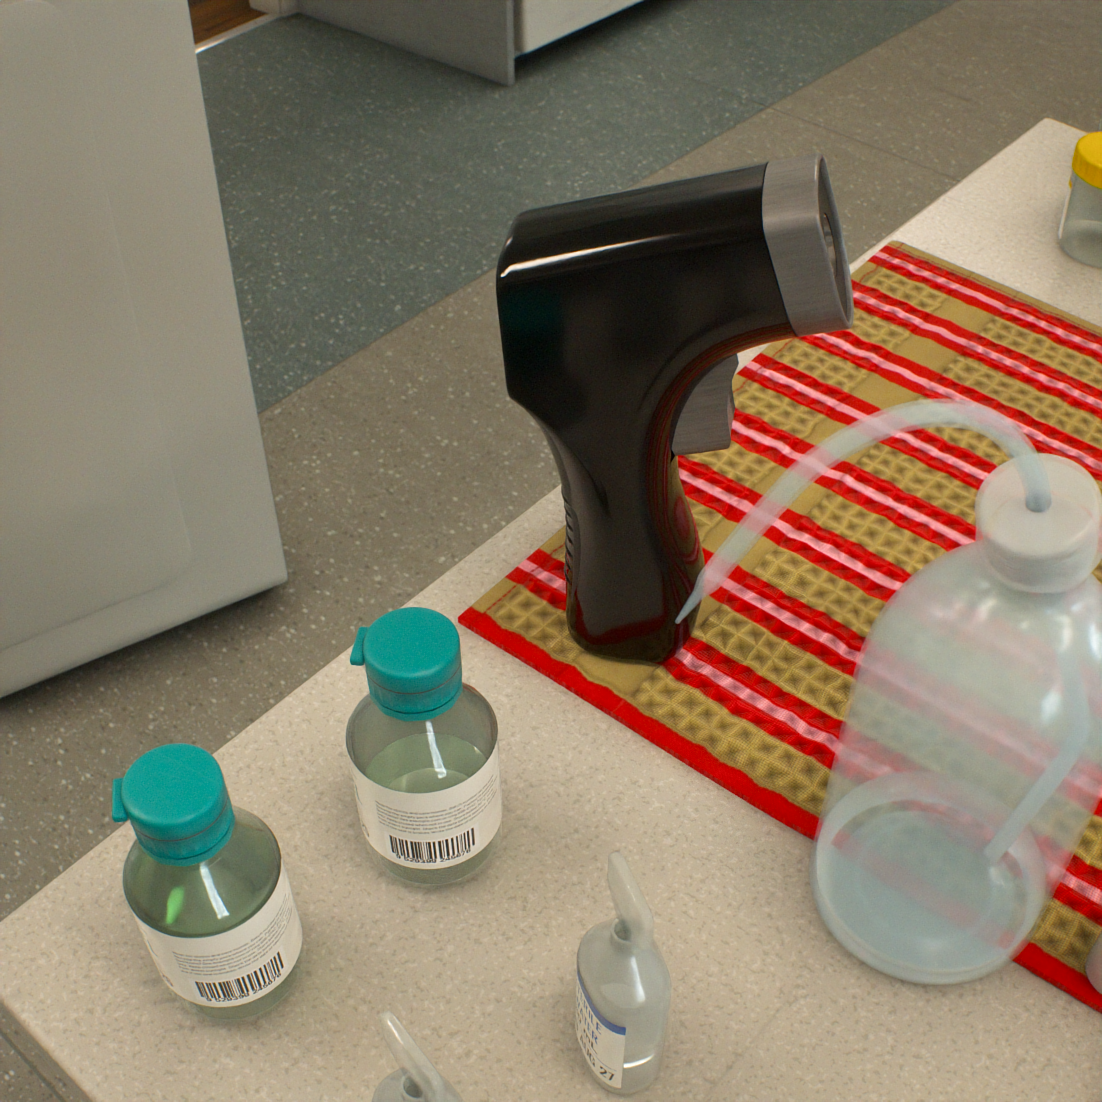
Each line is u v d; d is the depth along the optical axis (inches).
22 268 46.25
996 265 26.97
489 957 16.42
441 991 16.10
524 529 21.58
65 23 41.56
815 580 20.62
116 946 16.46
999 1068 15.27
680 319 15.21
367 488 69.73
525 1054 15.53
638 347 15.59
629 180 91.30
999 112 99.63
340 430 72.95
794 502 21.82
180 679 60.99
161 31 43.60
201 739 58.64
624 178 91.49
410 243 85.84
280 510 68.65
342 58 105.72
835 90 101.50
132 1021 15.75
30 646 57.28
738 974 16.23
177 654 62.02
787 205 14.23
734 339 15.36
